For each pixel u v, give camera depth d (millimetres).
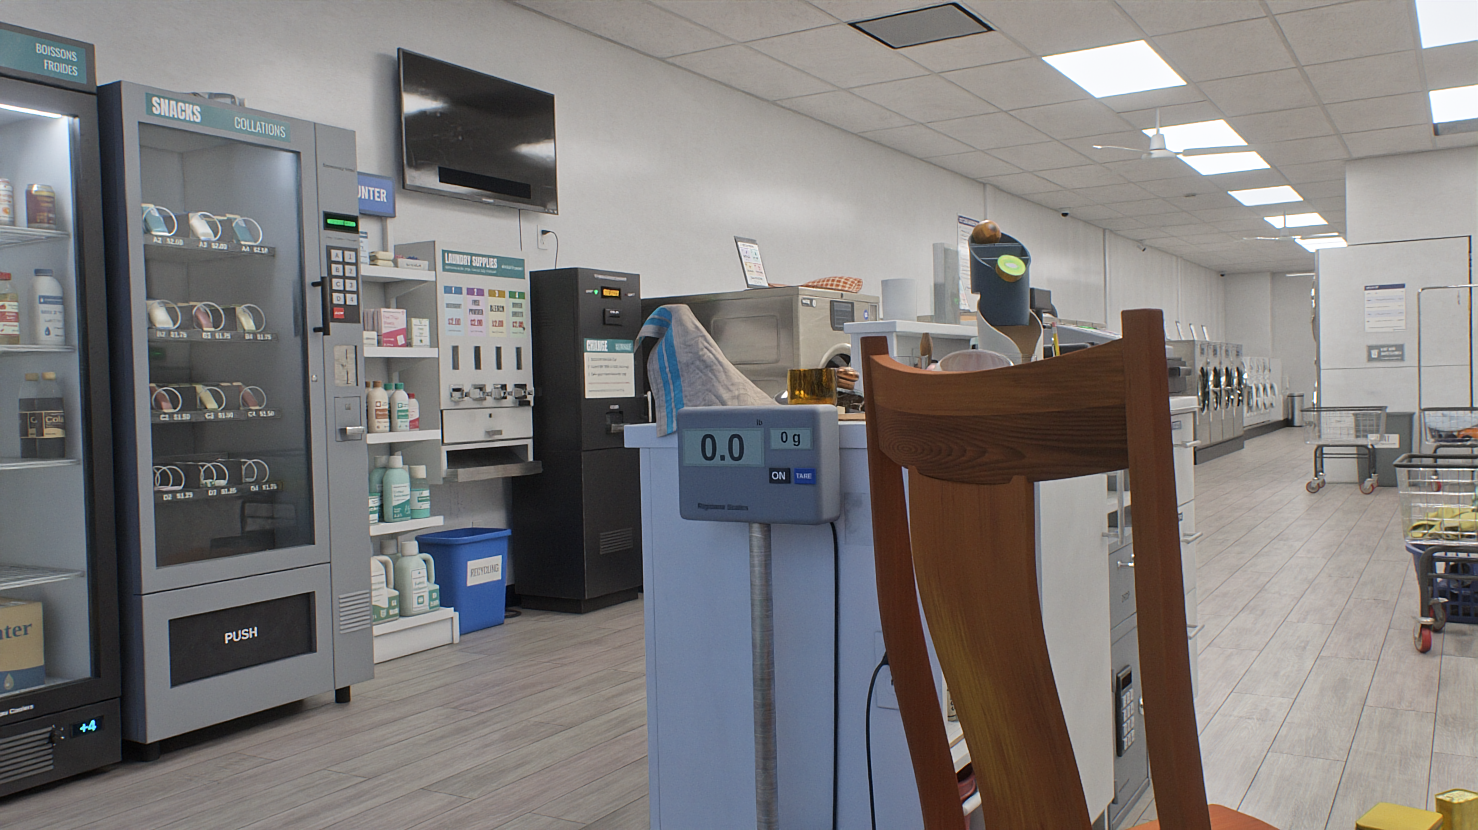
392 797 2961
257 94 4424
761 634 1823
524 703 3812
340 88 4748
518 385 5234
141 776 3194
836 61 6752
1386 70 7361
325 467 3748
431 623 4668
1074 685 2285
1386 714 3460
